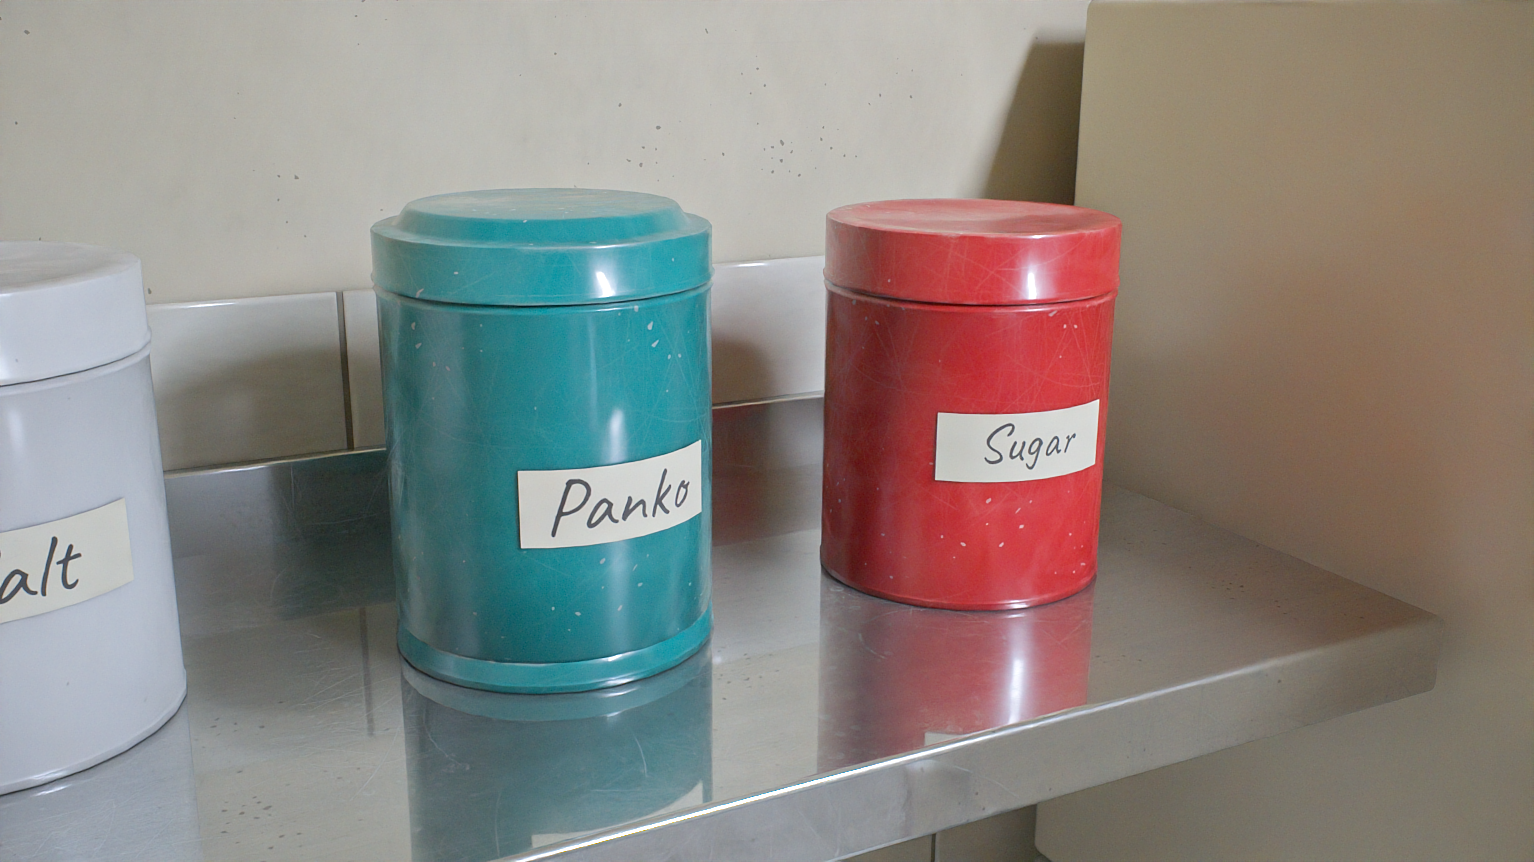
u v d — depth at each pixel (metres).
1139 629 0.523
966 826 0.835
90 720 0.420
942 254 0.505
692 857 0.404
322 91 0.579
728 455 0.692
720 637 0.513
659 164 0.653
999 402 0.517
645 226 0.454
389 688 0.472
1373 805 0.605
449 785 0.413
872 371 0.530
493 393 0.443
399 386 0.461
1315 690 0.513
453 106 0.604
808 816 0.420
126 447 0.421
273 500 0.596
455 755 0.430
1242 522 0.650
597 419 0.449
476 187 0.617
